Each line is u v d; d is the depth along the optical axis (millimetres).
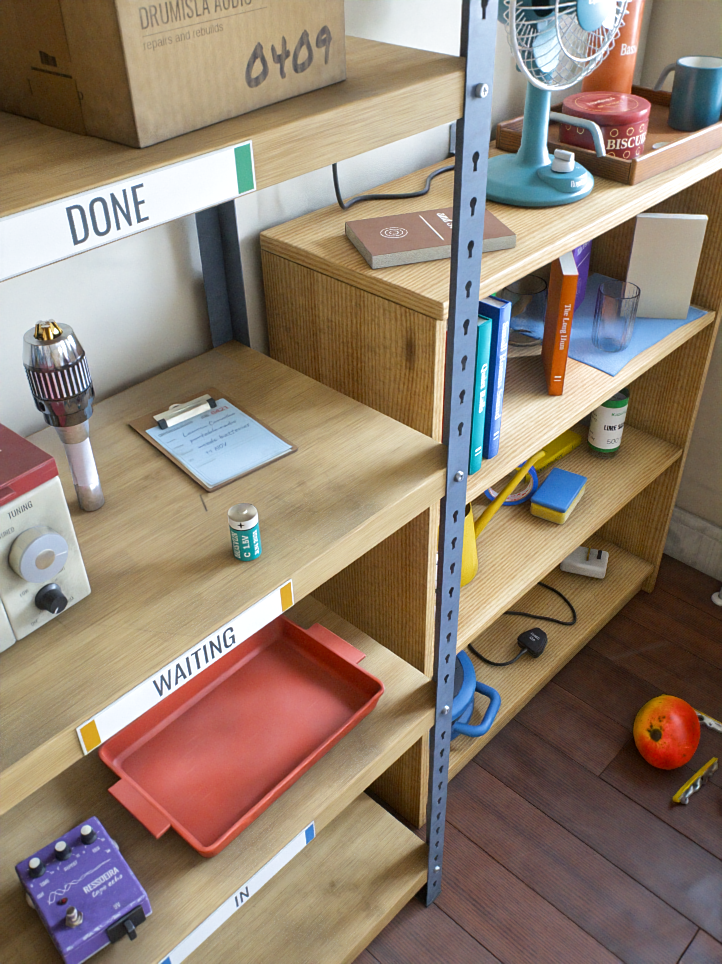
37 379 773
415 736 1147
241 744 1110
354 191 1231
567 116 1231
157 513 874
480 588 1471
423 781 1488
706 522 1996
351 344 1088
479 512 1625
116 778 1080
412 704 1158
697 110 1344
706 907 1447
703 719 1732
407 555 1209
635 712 1753
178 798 1052
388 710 1151
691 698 1777
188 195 551
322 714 1143
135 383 1093
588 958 1388
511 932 1422
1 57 591
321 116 605
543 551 1539
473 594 1461
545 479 1633
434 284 988
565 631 1809
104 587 794
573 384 1405
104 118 555
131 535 849
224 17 562
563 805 1597
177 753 1101
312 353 1151
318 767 1086
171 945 922
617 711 1755
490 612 1428
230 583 795
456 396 874
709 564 2034
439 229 1067
